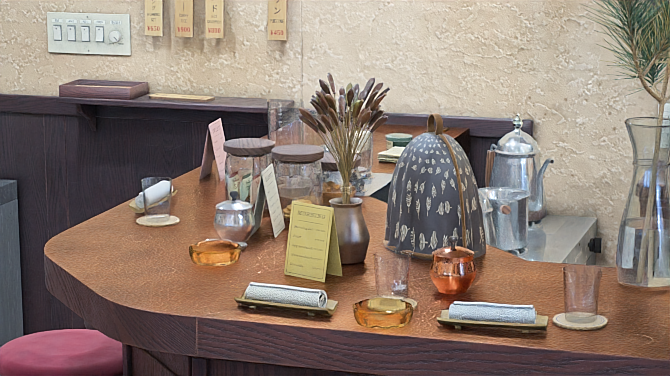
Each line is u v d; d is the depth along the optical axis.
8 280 5.086
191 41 4.852
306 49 4.751
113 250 3.277
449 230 3.189
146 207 3.581
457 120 4.624
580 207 4.586
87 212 5.062
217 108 4.703
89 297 3.014
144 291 2.982
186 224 3.492
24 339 3.842
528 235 4.373
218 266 3.152
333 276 3.077
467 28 4.591
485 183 4.648
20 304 5.166
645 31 3.069
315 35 4.732
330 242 3.065
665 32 2.909
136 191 4.996
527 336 2.705
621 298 2.922
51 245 3.319
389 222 3.291
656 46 2.908
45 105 5.021
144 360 3.319
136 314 2.879
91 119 4.948
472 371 2.687
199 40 4.843
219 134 3.967
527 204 4.139
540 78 4.550
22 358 3.711
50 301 5.164
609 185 4.547
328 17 4.710
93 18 4.927
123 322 2.905
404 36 4.648
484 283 3.024
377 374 2.966
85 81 4.963
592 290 2.974
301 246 3.072
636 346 2.649
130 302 2.912
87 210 5.061
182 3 4.797
